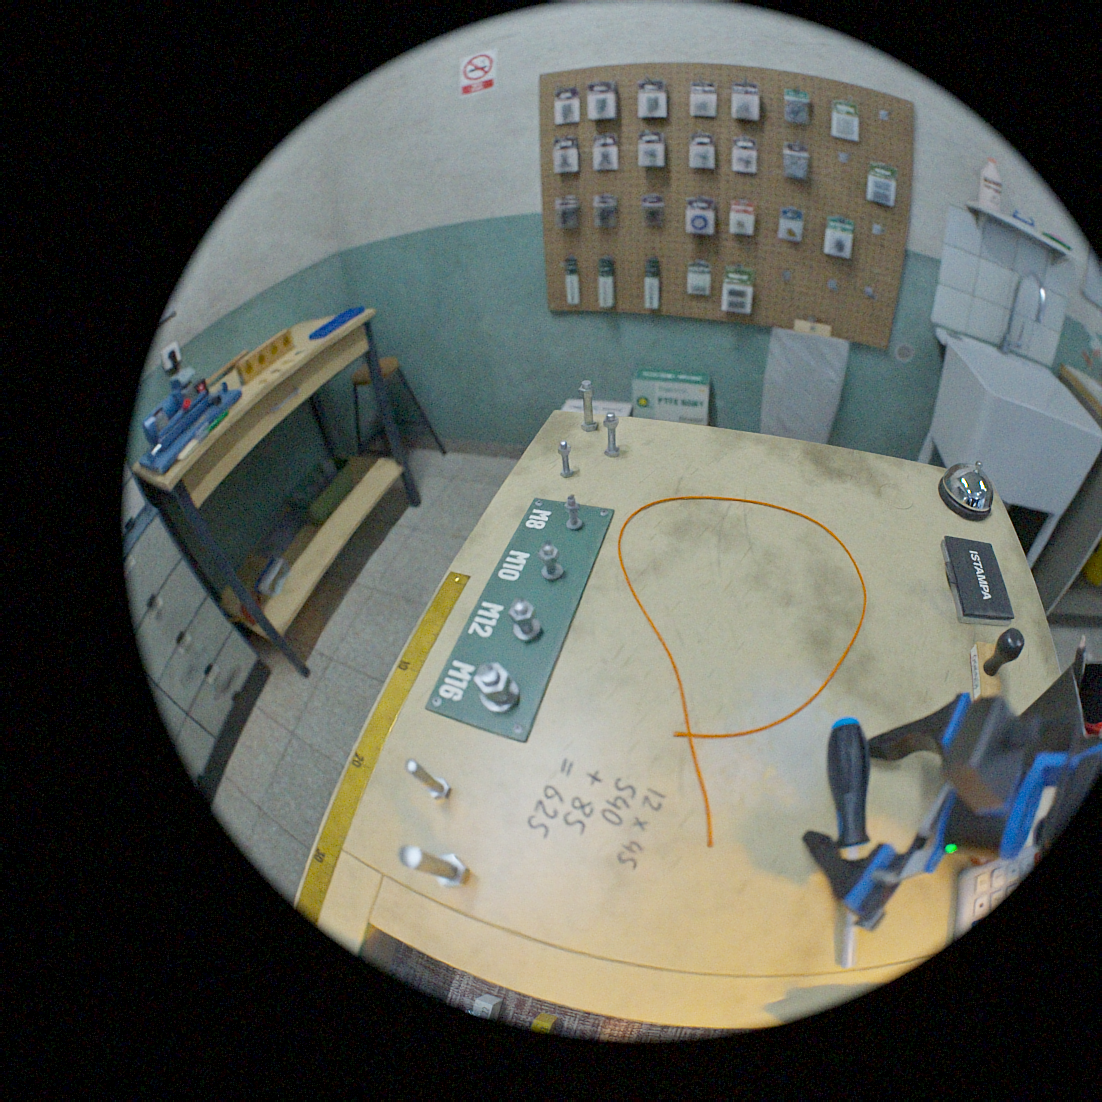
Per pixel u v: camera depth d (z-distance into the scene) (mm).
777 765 306
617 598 423
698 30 803
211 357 1033
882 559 454
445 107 1078
